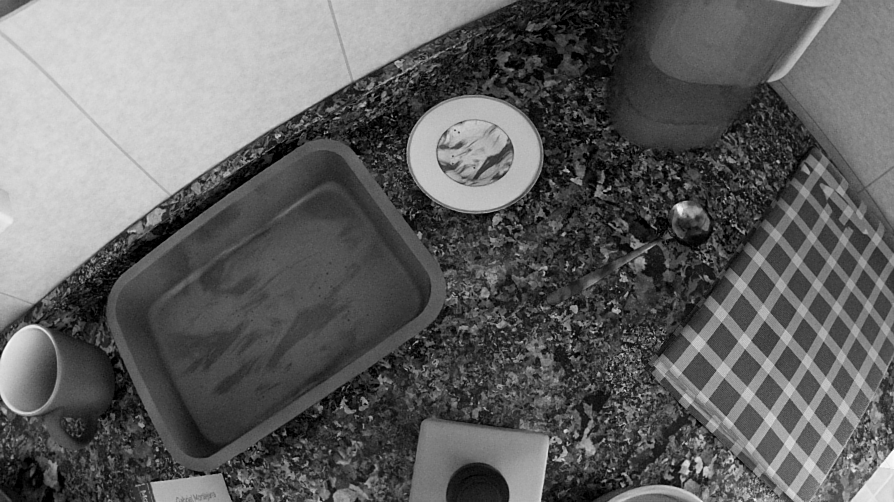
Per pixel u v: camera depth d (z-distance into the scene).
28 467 0.397
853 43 0.414
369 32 0.439
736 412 0.417
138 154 0.377
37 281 0.391
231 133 0.436
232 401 0.425
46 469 0.397
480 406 0.432
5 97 0.244
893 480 1.160
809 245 0.471
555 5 0.532
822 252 0.469
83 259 0.421
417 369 0.443
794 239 0.472
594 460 0.415
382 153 0.511
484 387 0.437
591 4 0.570
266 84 0.415
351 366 0.390
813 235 0.475
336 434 0.423
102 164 0.355
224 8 0.321
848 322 0.443
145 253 0.455
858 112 0.457
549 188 0.498
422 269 0.421
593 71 0.545
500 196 0.478
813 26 0.374
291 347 0.443
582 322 0.455
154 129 0.369
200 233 0.434
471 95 0.513
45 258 0.379
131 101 0.329
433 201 0.494
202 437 0.408
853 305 0.449
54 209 0.348
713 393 0.424
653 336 0.450
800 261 0.466
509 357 0.446
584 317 0.457
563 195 0.496
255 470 0.411
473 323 0.456
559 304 0.461
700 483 0.403
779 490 0.392
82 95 0.290
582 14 0.574
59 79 0.265
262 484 0.406
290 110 0.463
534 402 0.433
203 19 0.317
